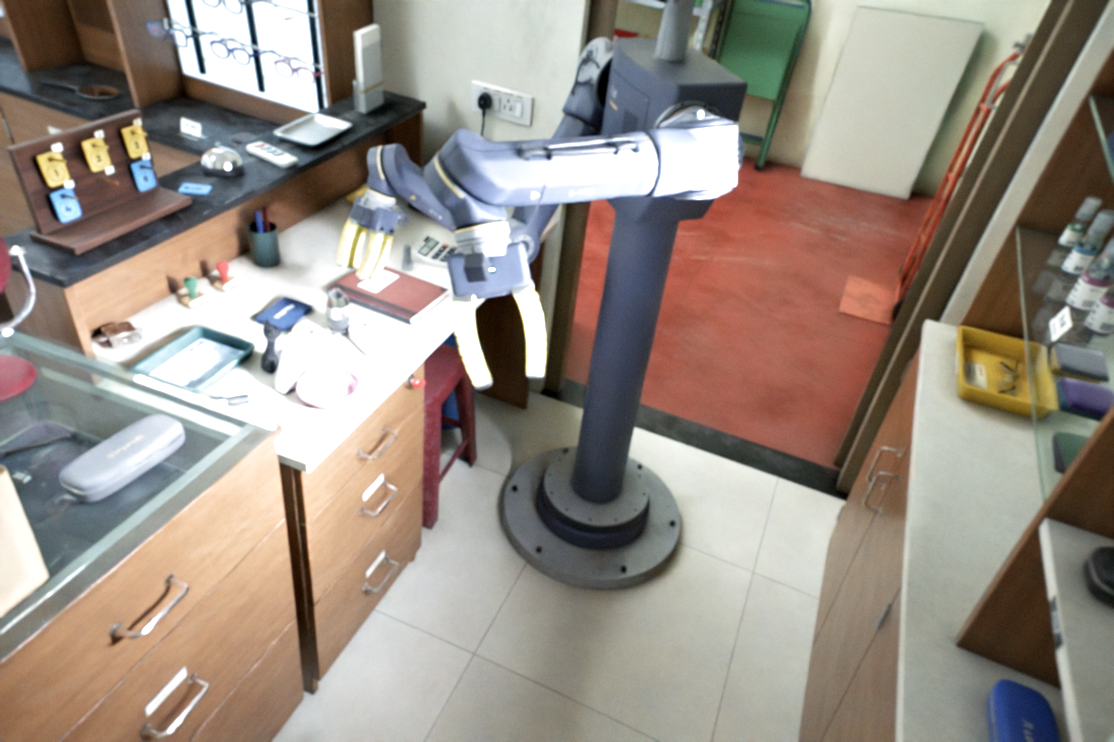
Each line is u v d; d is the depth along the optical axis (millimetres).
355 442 1658
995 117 2055
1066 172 1653
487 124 2424
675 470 2667
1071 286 1757
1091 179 1645
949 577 1291
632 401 2107
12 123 2702
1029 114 1932
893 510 1598
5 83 2626
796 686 2085
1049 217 1704
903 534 1447
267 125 2643
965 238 2117
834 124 4661
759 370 3186
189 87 2727
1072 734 814
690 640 2151
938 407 1647
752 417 2940
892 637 1302
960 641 1181
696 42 4377
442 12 2301
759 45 4562
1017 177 1969
